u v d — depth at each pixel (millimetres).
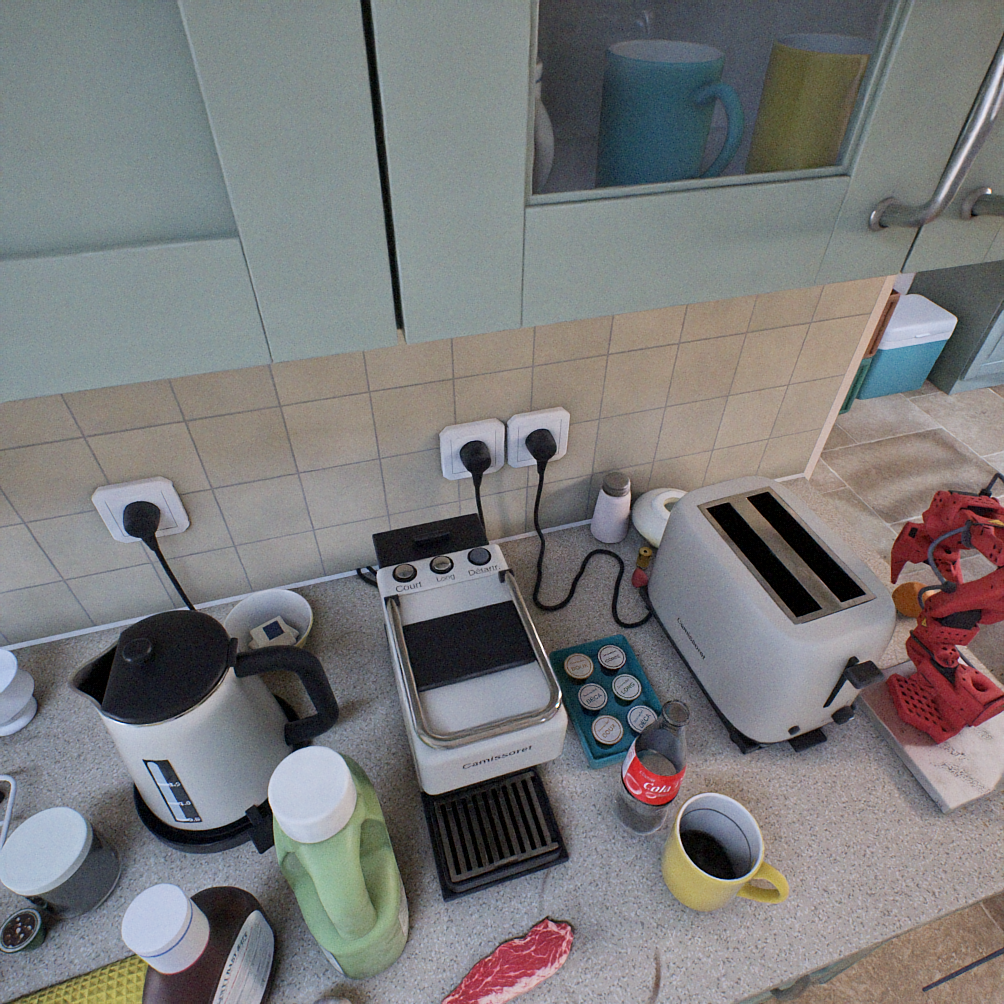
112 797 730
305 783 474
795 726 738
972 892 676
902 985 1376
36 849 604
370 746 777
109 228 308
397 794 737
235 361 361
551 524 1027
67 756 762
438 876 667
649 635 896
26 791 733
